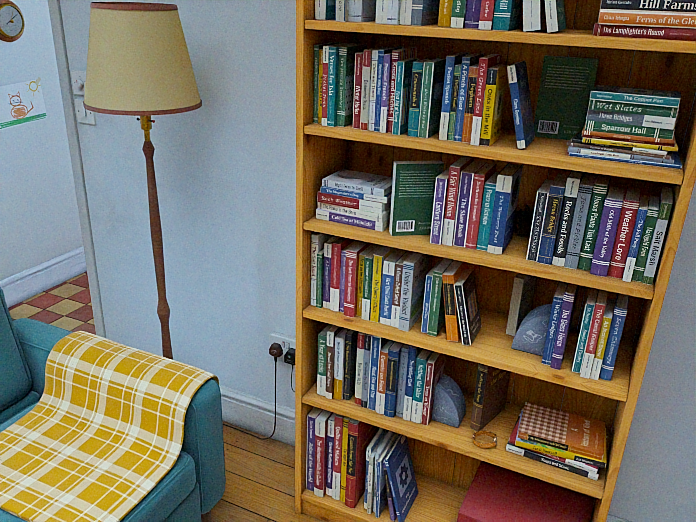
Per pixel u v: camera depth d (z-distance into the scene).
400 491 2.059
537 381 1.948
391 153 1.890
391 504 2.051
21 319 2.187
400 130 1.599
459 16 1.438
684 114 1.530
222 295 2.433
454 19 1.445
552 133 1.618
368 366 1.904
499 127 1.582
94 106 1.844
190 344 2.606
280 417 2.504
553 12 1.359
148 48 1.793
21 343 2.083
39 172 3.528
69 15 2.274
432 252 1.631
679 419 1.832
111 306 2.735
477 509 1.932
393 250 1.816
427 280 1.724
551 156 1.442
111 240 2.590
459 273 1.725
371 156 1.922
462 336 1.724
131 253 2.567
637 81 1.548
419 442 2.229
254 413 2.557
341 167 1.932
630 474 1.959
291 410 2.478
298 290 1.857
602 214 1.450
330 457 2.099
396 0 1.481
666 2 1.277
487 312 1.913
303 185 1.729
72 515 1.587
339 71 1.619
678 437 1.852
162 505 1.722
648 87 1.542
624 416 1.559
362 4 1.543
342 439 2.045
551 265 1.550
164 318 2.259
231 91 2.094
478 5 1.421
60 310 3.488
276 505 2.237
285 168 2.108
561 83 1.568
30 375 2.078
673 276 1.702
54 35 2.320
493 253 1.608
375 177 1.801
